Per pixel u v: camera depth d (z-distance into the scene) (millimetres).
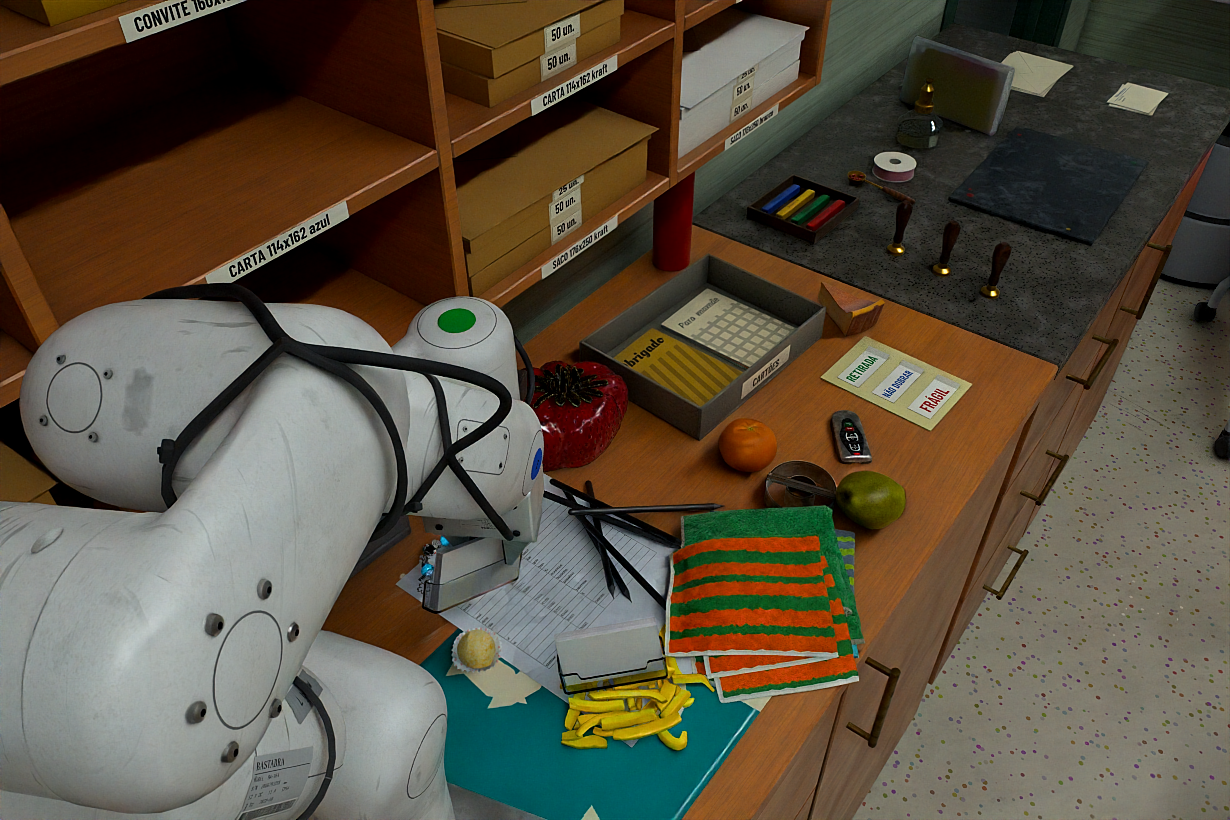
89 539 279
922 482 1106
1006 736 1856
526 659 939
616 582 1000
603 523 1064
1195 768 1806
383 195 685
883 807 1757
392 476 382
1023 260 1429
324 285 853
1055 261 1426
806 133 1725
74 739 255
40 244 621
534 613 978
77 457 363
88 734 254
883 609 979
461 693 913
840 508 1038
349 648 575
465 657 911
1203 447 2420
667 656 931
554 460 1105
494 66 738
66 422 360
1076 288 1377
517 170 882
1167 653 1987
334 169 689
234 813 403
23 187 674
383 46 685
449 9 785
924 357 1268
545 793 841
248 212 648
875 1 1789
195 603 271
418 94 690
